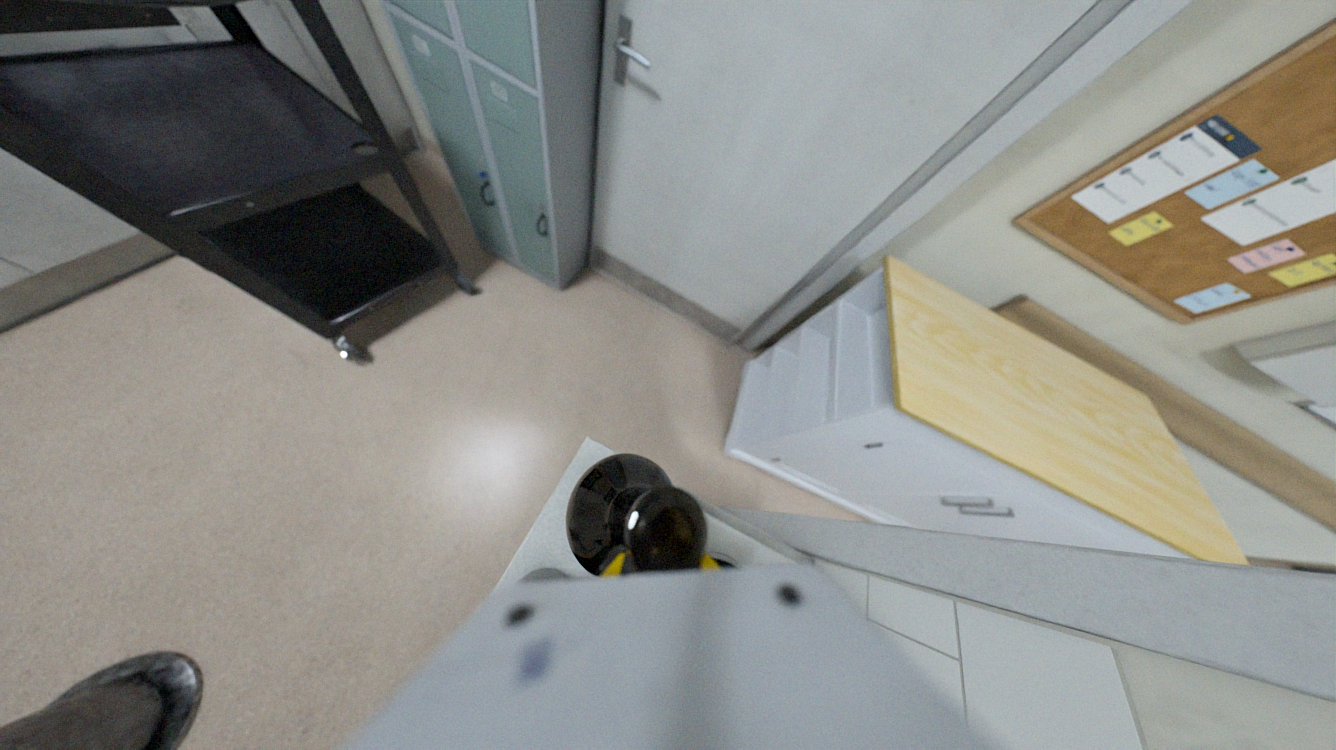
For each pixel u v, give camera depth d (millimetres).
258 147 752
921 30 617
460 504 1070
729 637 61
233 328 1106
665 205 1195
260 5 1013
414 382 1202
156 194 634
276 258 1081
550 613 73
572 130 979
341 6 1176
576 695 51
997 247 980
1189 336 953
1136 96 662
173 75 773
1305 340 820
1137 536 767
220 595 824
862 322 1086
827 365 1223
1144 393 1126
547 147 913
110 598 770
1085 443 786
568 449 1258
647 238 1371
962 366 782
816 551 466
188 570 827
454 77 859
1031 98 654
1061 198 822
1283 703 160
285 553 895
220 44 858
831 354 1232
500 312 1445
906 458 873
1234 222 736
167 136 697
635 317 1666
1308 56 553
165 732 699
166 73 770
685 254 1351
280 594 857
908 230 1048
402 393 1172
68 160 499
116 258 1044
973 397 736
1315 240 707
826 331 1264
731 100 840
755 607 70
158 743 691
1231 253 777
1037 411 789
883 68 678
